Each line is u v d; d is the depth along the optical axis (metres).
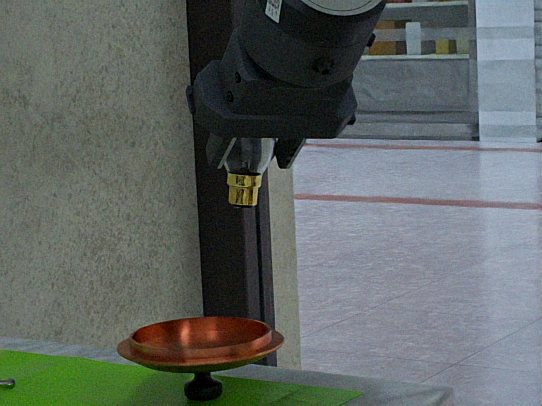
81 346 1.125
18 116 1.433
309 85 1.063
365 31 1.037
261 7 1.036
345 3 0.971
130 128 1.576
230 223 1.659
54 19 1.470
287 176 1.835
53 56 1.471
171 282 1.647
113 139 1.553
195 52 1.649
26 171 1.446
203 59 1.645
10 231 1.430
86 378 1.028
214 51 1.636
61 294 1.495
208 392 0.955
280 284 1.832
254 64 1.084
